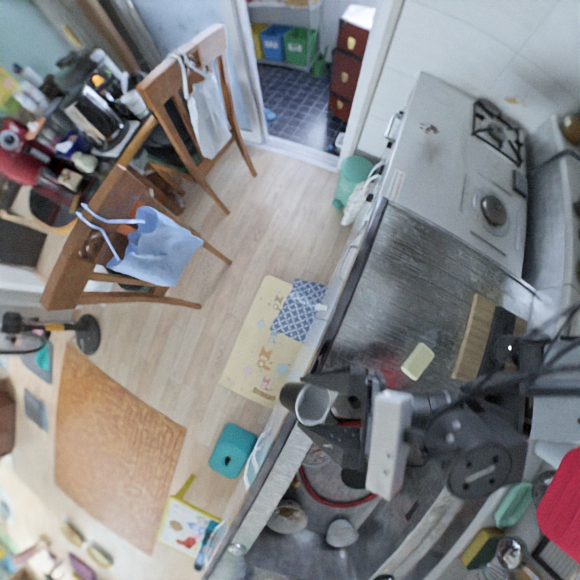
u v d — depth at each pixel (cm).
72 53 34.3
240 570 33.2
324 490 53.3
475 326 37.4
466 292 39.6
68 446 113.3
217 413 118.4
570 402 10.6
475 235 42.9
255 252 127.1
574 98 26.3
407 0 29.2
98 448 114.0
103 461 112.9
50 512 103.6
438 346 38.5
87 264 38.2
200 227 129.0
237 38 58.7
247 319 122.4
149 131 61.7
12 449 104.2
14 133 36.1
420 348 36.9
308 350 66.8
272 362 119.8
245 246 127.5
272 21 114.7
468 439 11.6
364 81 65.0
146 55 69.0
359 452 18.8
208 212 129.9
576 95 25.3
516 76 33.3
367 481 13.9
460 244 40.5
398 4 31.5
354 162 100.7
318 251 126.8
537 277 39.3
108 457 113.5
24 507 101.4
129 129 57.4
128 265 47.2
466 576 22.2
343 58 85.0
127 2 38.4
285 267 126.1
